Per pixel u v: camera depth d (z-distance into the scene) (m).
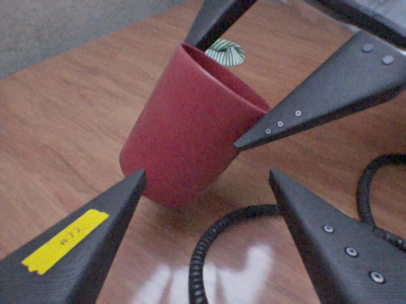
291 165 0.346
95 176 0.307
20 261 0.068
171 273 0.237
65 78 0.449
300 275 0.245
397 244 0.250
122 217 0.094
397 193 0.326
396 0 0.103
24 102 0.394
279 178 0.118
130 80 0.461
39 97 0.405
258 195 0.307
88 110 0.392
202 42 0.166
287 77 0.516
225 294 0.228
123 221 0.095
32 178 0.298
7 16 0.447
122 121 0.381
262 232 0.273
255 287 0.234
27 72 0.452
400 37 0.103
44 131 0.353
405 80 0.099
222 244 0.260
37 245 0.074
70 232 0.079
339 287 0.062
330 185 0.327
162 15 0.705
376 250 0.072
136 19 0.736
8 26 0.455
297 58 0.582
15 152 0.323
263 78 0.505
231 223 0.265
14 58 0.487
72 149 0.334
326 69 0.115
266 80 0.501
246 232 0.272
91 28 0.613
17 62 0.495
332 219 0.087
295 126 0.118
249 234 0.270
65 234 0.078
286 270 0.247
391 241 0.251
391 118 0.443
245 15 0.760
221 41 0.547
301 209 0.093
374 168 0.335
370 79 0.104
